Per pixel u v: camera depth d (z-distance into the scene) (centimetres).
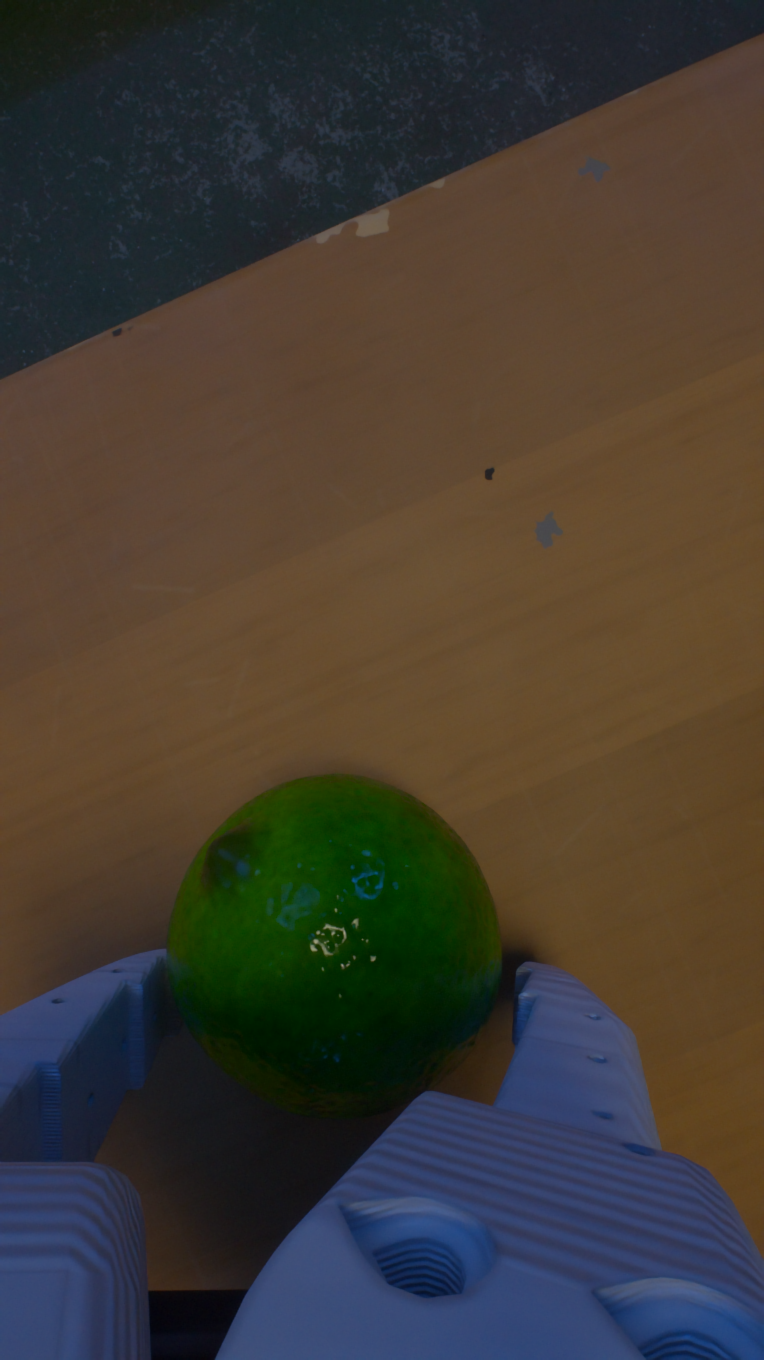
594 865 11.1
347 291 11.1
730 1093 11.1
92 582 11.2
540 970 9.2
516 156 11.1
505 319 11.1
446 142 86.6
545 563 11.1
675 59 86.0
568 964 11.1
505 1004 11.1
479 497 11.1
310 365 11.1
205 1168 11.2
